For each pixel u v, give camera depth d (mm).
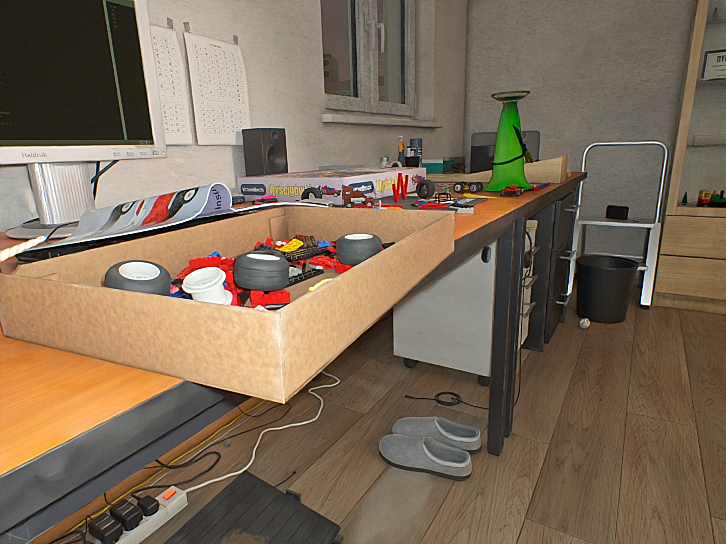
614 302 2229
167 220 571
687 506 1133
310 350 285
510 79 2939
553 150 2909
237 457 1366
